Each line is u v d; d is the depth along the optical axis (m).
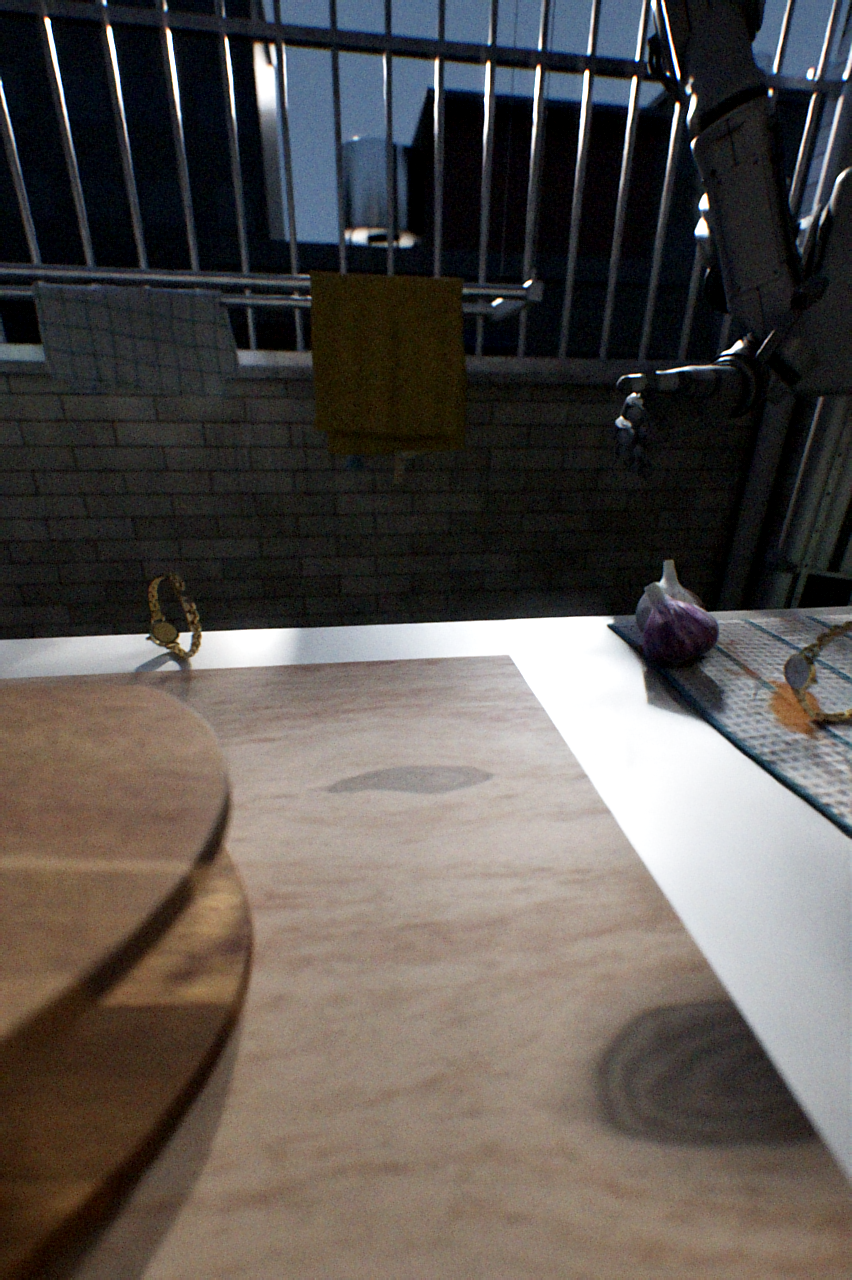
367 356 1.085
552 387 1.614
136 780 0.158
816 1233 0.123
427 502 1.698
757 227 0.549
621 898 0.205
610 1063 0.154
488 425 1.632
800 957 0.186
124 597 1.686
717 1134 0.139
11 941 0.111
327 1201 0.127
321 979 0.175
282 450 1.580
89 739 0.176
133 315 1.205
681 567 1.911
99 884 0.124
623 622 0.456
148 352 1.236
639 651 0.407
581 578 1.874
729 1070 0.153
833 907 0.204
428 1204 0.126
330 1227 0.123
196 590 1.708
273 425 1.551
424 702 0.334
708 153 0.547
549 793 0.259
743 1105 0.145
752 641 0.424
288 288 1.028
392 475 1.651
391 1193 0.128
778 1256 0.119
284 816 0.242
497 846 0.228
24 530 1.570
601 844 0.229
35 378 1.428
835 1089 0.150
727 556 1.918
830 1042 0.161
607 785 0.267
